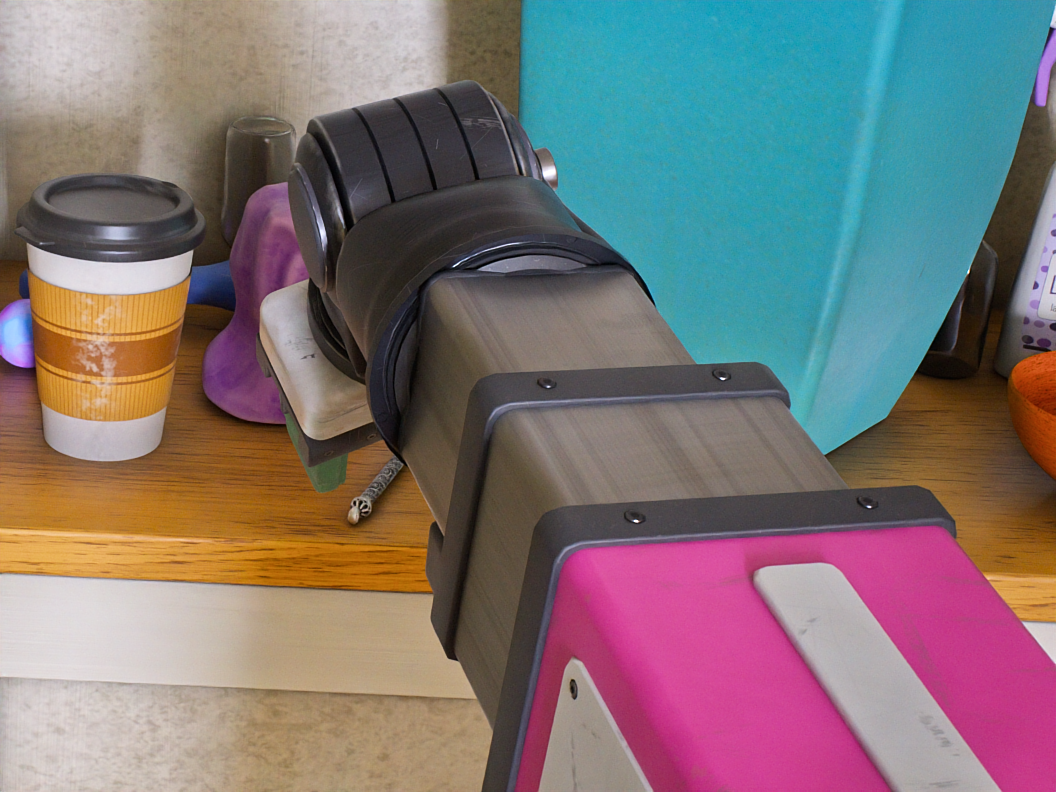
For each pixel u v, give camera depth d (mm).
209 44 1329
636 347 663
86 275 1082
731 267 1096
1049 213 1251
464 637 641
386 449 1157
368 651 1091
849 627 525
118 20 1324
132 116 1345
